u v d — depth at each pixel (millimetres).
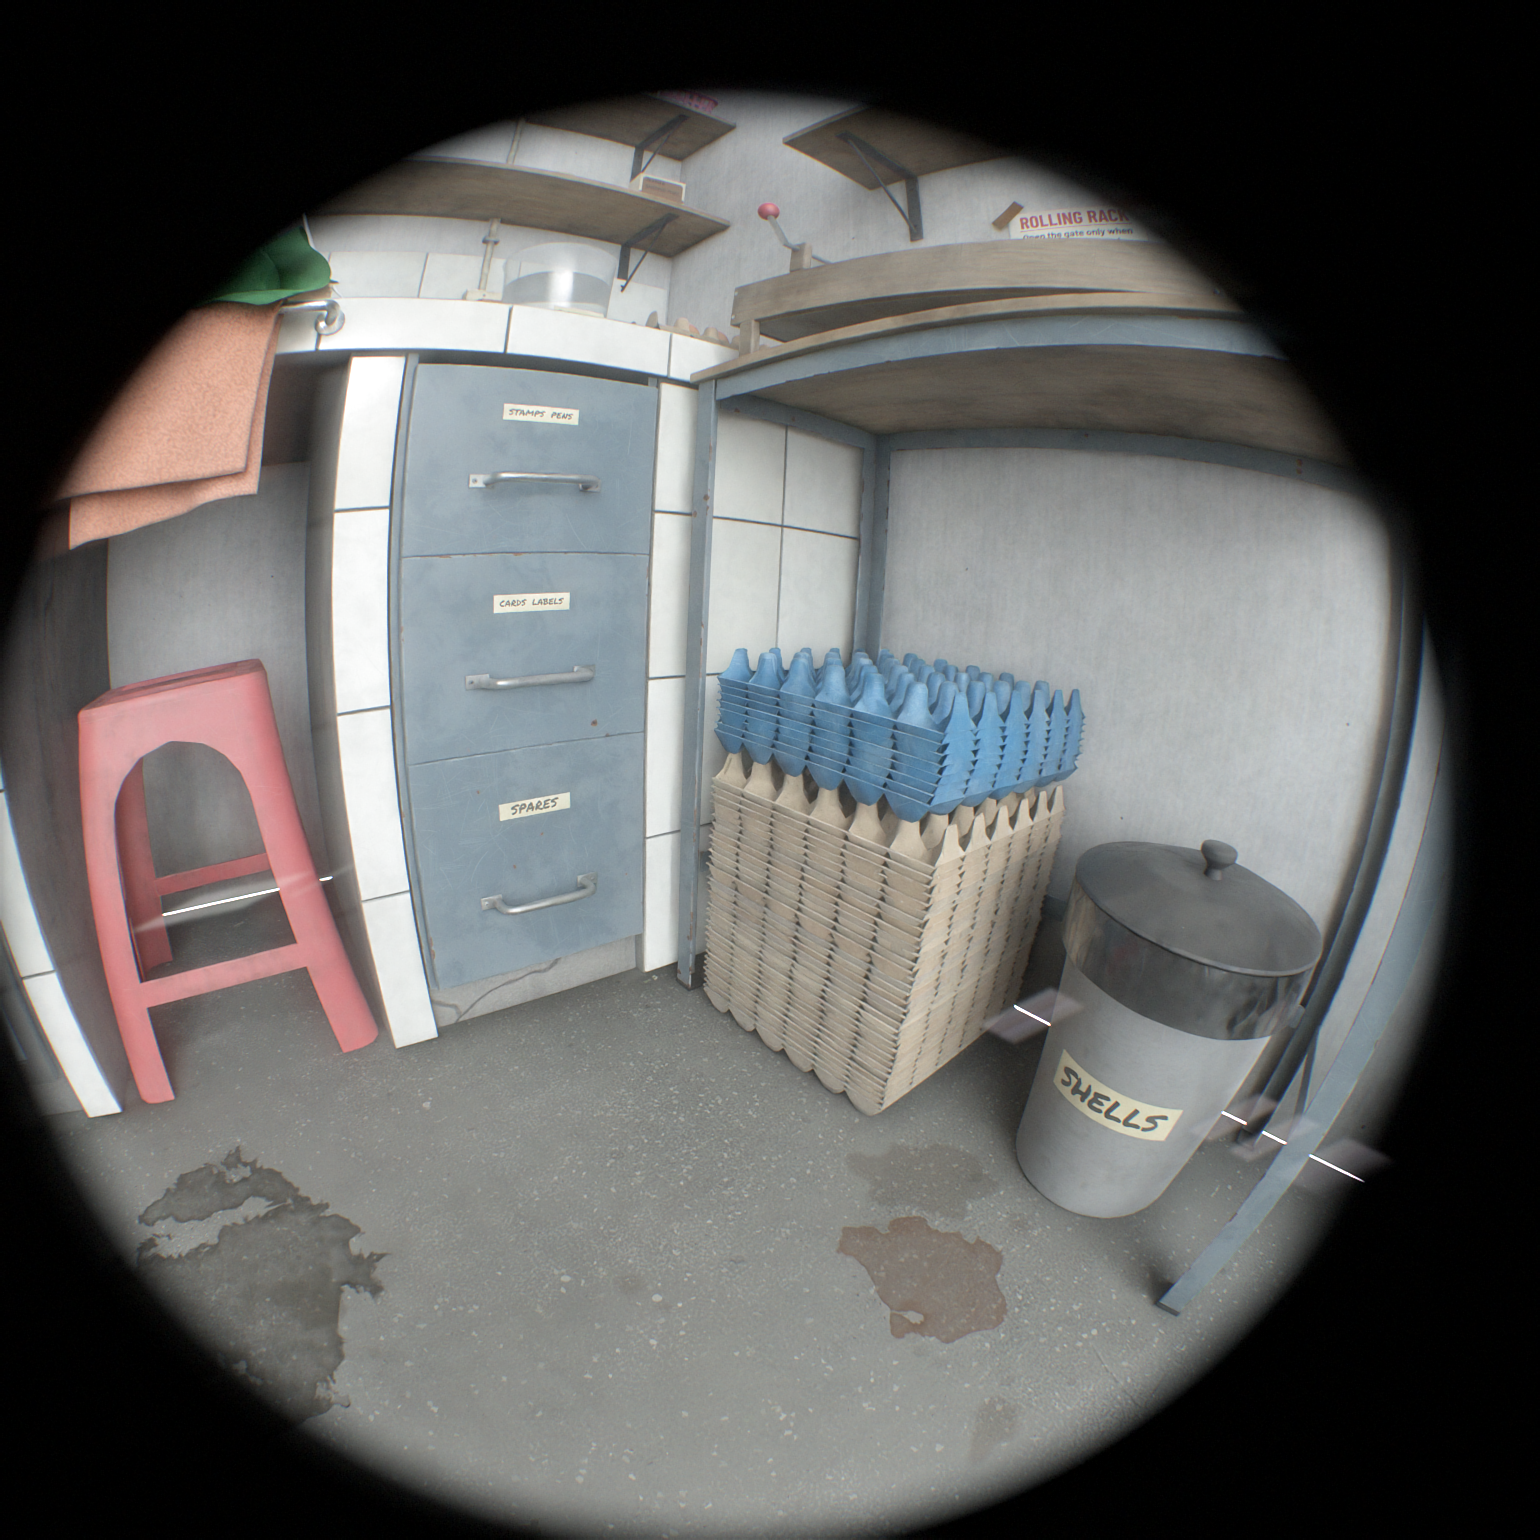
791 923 691
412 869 666
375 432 486
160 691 495
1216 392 339
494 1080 682
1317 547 408
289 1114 565
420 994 704
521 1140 601
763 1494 259
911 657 822
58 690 486
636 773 790
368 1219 465
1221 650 542
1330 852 466
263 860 854
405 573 551
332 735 617
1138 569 601
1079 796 730
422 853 652
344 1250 423
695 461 672
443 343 477
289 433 659
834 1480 267
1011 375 476
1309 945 360
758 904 728
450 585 584
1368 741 409
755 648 856
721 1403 341
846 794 701
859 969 626
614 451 636
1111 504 603
